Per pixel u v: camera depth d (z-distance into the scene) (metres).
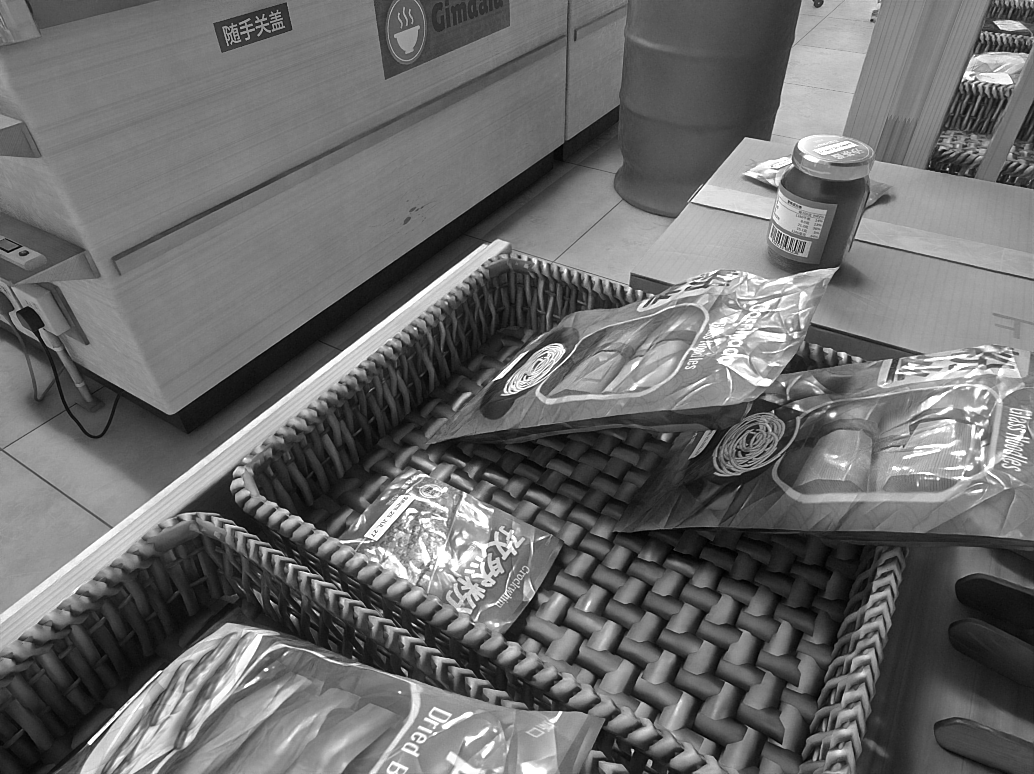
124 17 0.998
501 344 0.608
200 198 1.203
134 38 1.020
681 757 0.285
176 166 1.145
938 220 0.687
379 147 1.539
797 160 0.567
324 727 0.268
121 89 1.029
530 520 0.463
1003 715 0.365
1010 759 0.335
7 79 0.906
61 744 0.359
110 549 0.381
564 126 2.232
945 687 0.377
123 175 1.076
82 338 1.304
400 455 0.509
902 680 0.380
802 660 0.386
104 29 0.982
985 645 0.377
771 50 1.775
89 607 0.351
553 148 2.219
